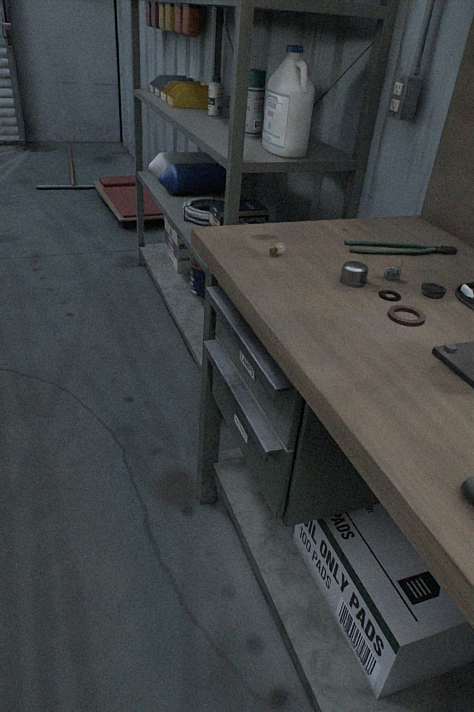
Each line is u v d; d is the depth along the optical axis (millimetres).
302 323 886
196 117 2073
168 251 2928
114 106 5662
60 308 2651
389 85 1526
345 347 831
